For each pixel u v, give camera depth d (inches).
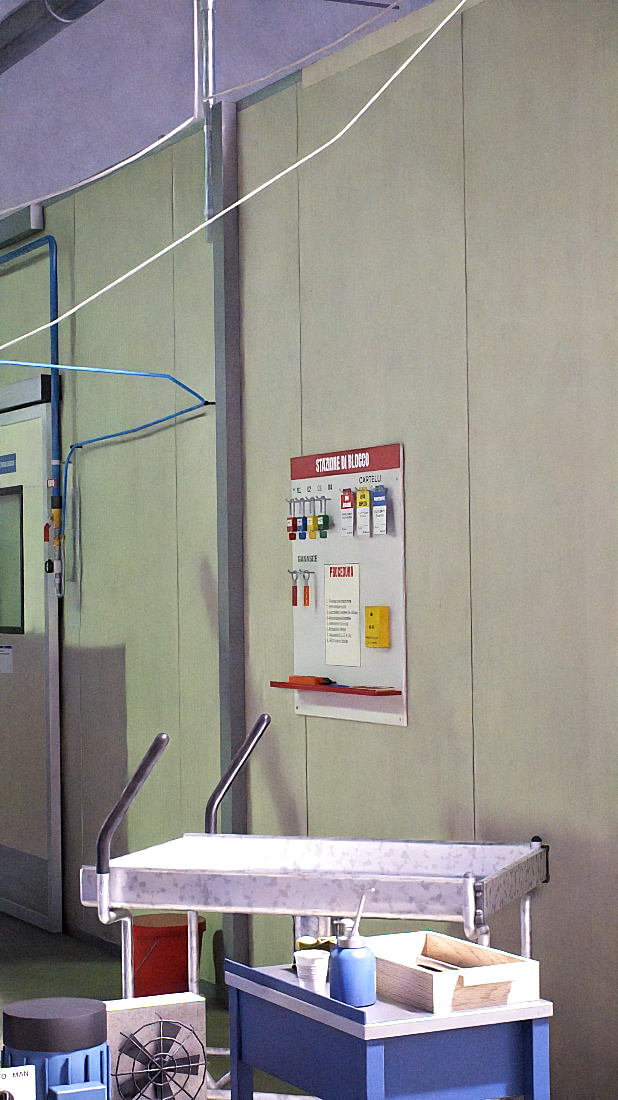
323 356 248.82
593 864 198.74
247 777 268.89
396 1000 127.23
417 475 228.67
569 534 202.05
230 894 178.87
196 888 179.92
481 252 216.34
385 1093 122.38
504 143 212.20
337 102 245.16
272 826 262.28
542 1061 125.92
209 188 272.52
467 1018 123.39
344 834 244.73
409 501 230.31
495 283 213.92
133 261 303.09
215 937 278.31
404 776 231.71
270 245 261.75
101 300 314.79
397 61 232.12
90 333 319.08
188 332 285.18
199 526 282.23
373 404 237.66
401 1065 122.90
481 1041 125.39
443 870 196.11
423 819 227.96
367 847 198.62
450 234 221.98
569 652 202.18
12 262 352.18
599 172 197.13
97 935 317.99
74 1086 122.01
